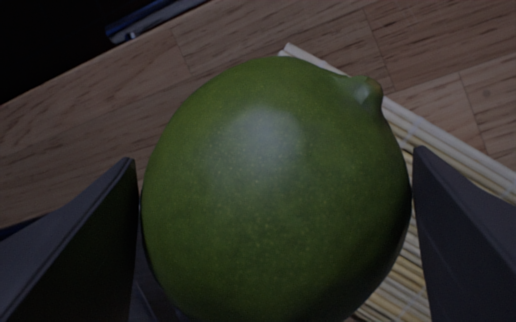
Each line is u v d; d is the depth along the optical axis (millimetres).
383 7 270
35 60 1520
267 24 293
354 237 121
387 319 319
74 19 1432
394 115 277
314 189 118
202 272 124
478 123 273
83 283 110
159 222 129
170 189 127
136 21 552
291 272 119
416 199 141
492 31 256
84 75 344
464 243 108
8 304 85
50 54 1496
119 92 339
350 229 120
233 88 130
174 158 128
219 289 124
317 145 120
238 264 120
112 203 127
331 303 126
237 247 119
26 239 104
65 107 357
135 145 349
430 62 271
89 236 114
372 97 131
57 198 388
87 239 113
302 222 117
